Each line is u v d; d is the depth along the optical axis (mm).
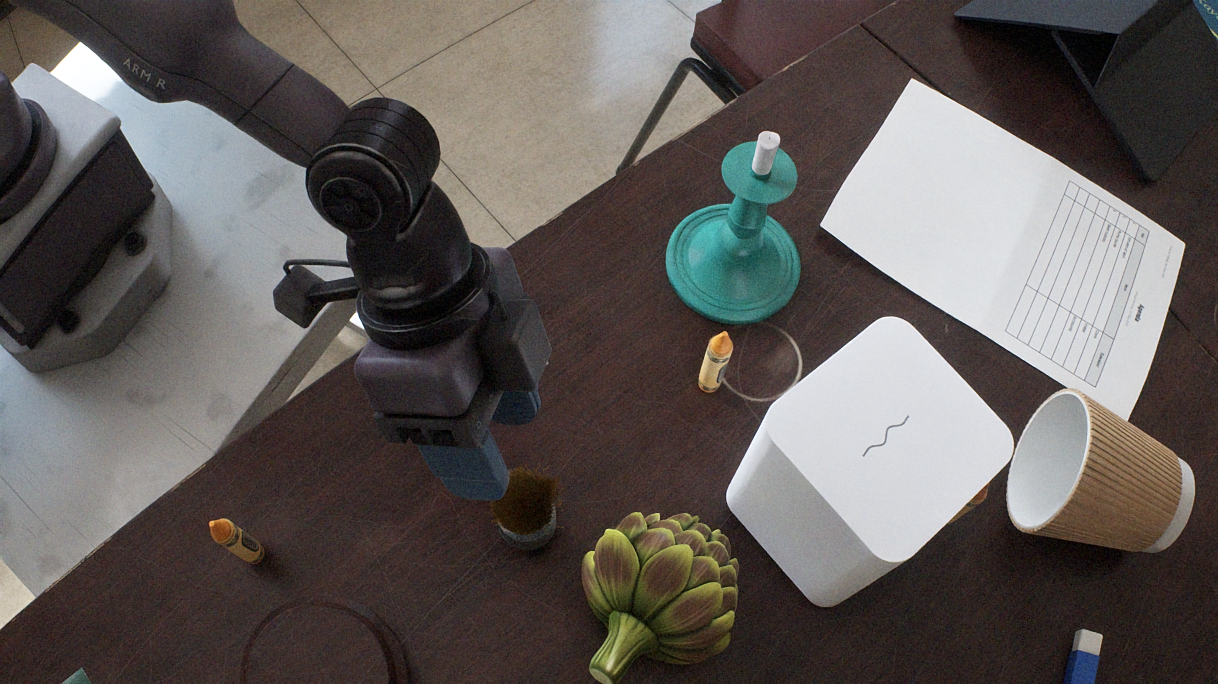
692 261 675
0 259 627
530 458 617
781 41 1143
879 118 761
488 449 462
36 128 645
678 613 495
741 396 646
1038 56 814
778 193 574
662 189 714
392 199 369
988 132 764
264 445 606
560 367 646
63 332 735
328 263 453
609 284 676
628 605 507
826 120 755
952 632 585
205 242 835
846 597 546
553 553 591
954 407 487
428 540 589
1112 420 557
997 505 624
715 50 1165
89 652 534
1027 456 632
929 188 733
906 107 768
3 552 691
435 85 1685
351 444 612
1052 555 611
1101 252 720
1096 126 783
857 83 776
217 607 558
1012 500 617
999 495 627
